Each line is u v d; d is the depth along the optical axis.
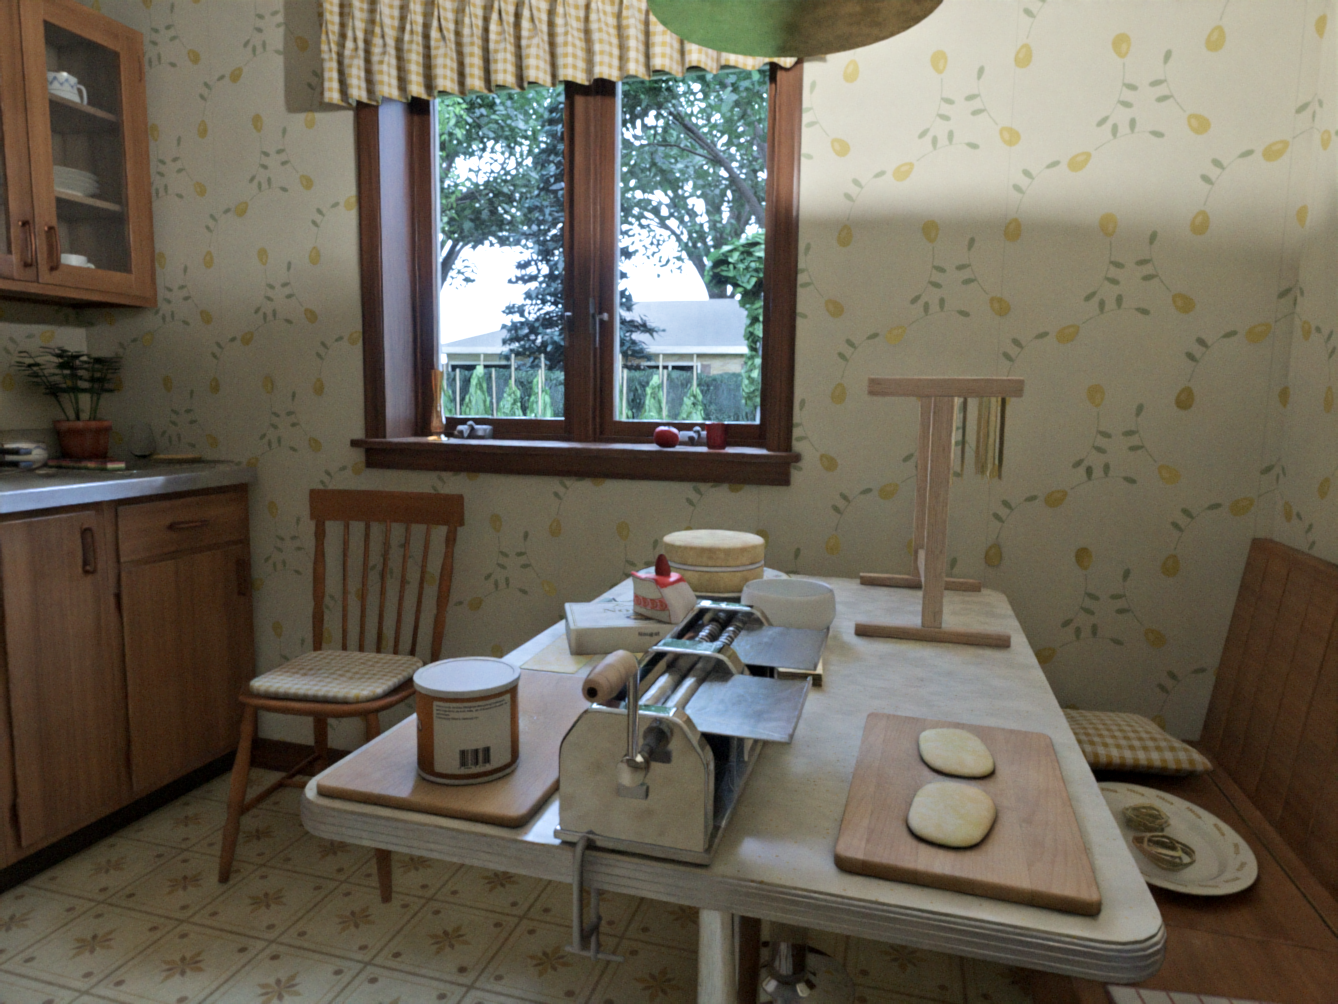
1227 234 1.731
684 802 0.687
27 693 1.845
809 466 2.018
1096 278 1.806
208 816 2.257
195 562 2.267
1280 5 1.665
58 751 1.920
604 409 2.328
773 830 0.753
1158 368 1.792
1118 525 1.846
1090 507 1.858
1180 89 1.727
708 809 0.685
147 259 2.415
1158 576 1.835
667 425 2.283
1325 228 1.602
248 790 2.408
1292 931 1.169
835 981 1.637
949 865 0.675
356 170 2.269
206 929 1.784
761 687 0.810
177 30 2.378
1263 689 1.584
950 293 1.890
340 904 1.878
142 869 2.004
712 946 0.981
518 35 2.037
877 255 1.924
